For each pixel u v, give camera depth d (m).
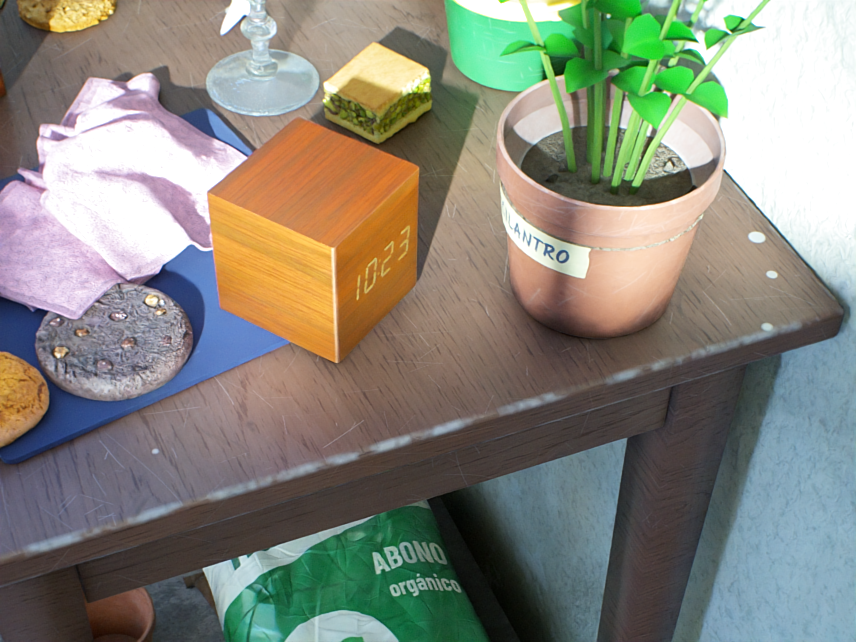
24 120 0.929
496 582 1.670
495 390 0.788
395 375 0.793
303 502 0.831
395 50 0.997
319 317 0.770
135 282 0.822
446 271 0.850
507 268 0.854
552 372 0.799
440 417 0.774
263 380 0.786
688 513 1.007
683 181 0.785
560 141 0.804
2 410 0.736
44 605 0.795
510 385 0.791
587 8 0.698
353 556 1.467
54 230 0.842
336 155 0.775
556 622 1.512
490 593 1.693
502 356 0.806
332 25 1.014
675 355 0.812
